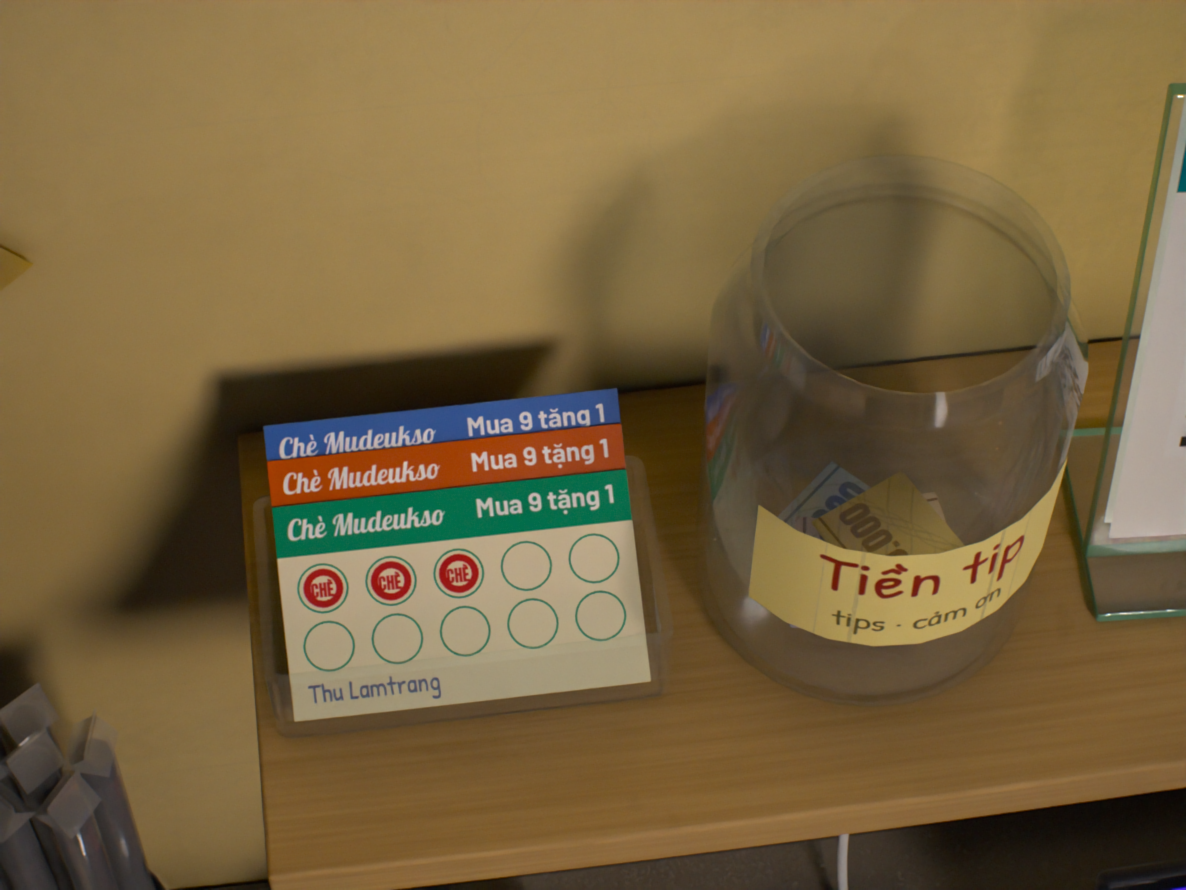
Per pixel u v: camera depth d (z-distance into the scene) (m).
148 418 0.655
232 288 0.616
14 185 0.574
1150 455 0.609
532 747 0.606
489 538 0.613
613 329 0.651
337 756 0.604
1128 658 0.621
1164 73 0.596
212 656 0.759
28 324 0.616
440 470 0.614
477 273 0.625
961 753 0.605
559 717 0.611
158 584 0.722
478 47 0.558
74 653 0.747
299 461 0.611
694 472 0.655
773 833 0.601
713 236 0.625
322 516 0.610
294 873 0.585
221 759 0.813
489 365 0.657
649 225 0.618
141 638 0.745
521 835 0.592
